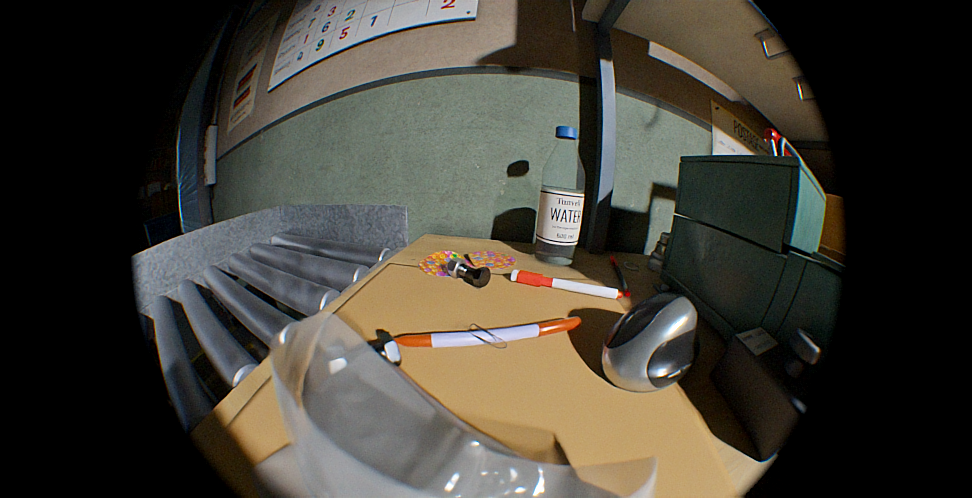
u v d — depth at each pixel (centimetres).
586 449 7.3
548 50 33.2
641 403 9.4
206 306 11.6
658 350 10.4
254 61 33.6
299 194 49.6
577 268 32.5
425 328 17.5
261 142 45.8
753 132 25.9
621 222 42.4
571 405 10.5
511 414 10.2
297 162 46.6
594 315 20.4
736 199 12.2
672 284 23.8
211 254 20.4
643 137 36.2
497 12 30.8
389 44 35.1
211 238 20.4
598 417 9.3
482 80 37.2
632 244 43.4
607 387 11.5
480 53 35.1
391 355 12.0
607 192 36.1
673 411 7.9
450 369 13.5
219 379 39.6
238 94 38.9
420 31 33.7
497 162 42.2
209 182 50.3
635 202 40.7
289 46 32.4
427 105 39.9
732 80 18.4
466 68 36.6
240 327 85.1
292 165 47.1
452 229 47.2
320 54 34.5
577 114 37.2
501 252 37.6
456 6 29.8
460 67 36.6
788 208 5.5
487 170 42.9
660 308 11.9
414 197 46.1
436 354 14.8
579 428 8.7
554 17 29.7
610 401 10.3
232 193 55.1
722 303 13.5
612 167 34.6
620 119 36.0
